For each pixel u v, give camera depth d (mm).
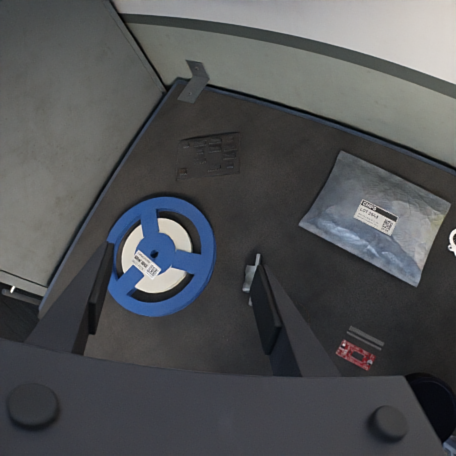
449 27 303
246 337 484
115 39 569
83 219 686
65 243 666
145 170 618
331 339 455
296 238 512
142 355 512
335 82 491
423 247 447
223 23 486
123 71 619
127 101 661
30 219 573
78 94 558
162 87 727
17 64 439
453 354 402
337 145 543
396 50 372
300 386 50
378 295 457
